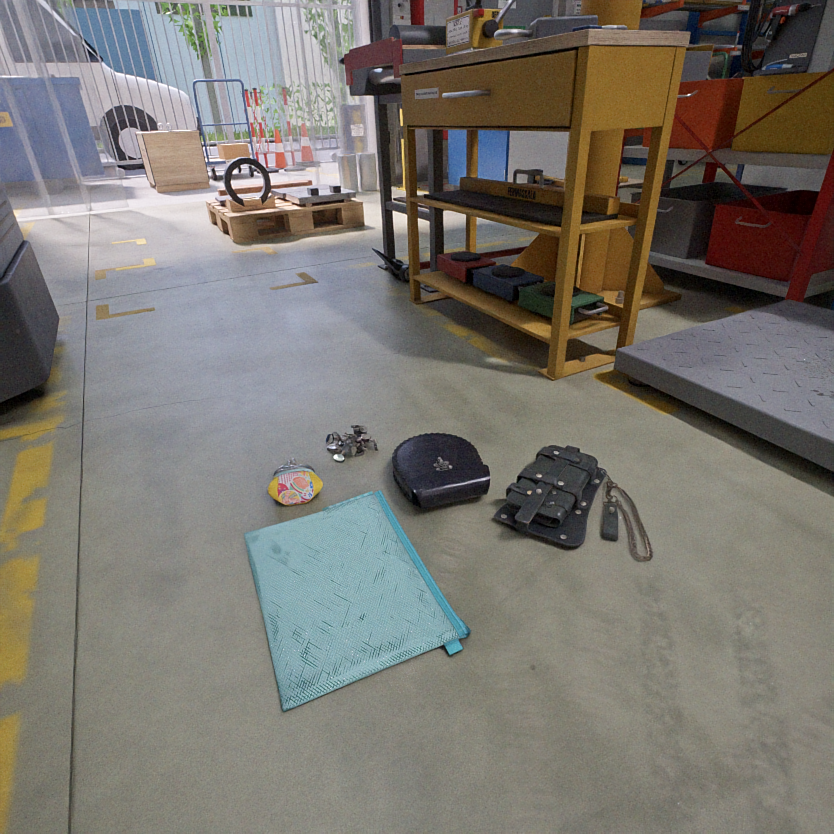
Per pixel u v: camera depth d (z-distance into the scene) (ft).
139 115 25.446
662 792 1.781
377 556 2.742
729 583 2.535
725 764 1.848
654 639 2.287
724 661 2.186
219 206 10.674
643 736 1.940
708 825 1.695
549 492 2.970
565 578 2.598
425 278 6.105
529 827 1.708
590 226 4.089
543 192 4.791
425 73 4.899
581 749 1.909
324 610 2.456
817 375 3.759
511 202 4.995
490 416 3.983
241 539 2.923
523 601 2.487
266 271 7.943
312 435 3.841
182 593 2.605
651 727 1.966
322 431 3.884
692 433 3.680
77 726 2.049
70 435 3.967
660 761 1.864
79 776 1.892
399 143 16.170
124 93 24.860
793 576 2.557
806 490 3.107
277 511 3.118
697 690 2.083
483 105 4.298
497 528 2.924
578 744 1.924
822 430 3.145
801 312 4.852
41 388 4.695
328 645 2.295
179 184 17.237
